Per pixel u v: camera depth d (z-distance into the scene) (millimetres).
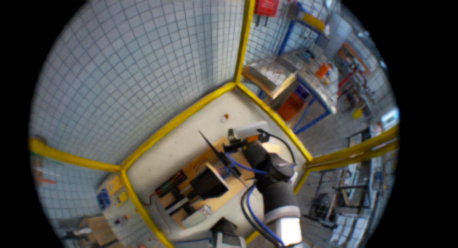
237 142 294
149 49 203
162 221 347
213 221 354
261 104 480
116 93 227
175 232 331
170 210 296
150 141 424
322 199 882
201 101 487
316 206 900
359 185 435
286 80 493
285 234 74
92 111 187
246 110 520
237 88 542
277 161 179
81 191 259
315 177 1125
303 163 421
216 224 345
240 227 340
